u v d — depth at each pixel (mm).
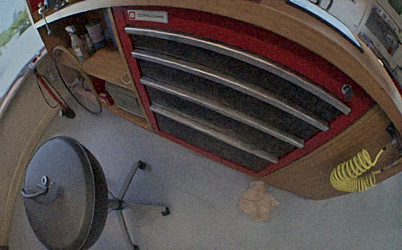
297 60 227
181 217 751
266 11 170
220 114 489
